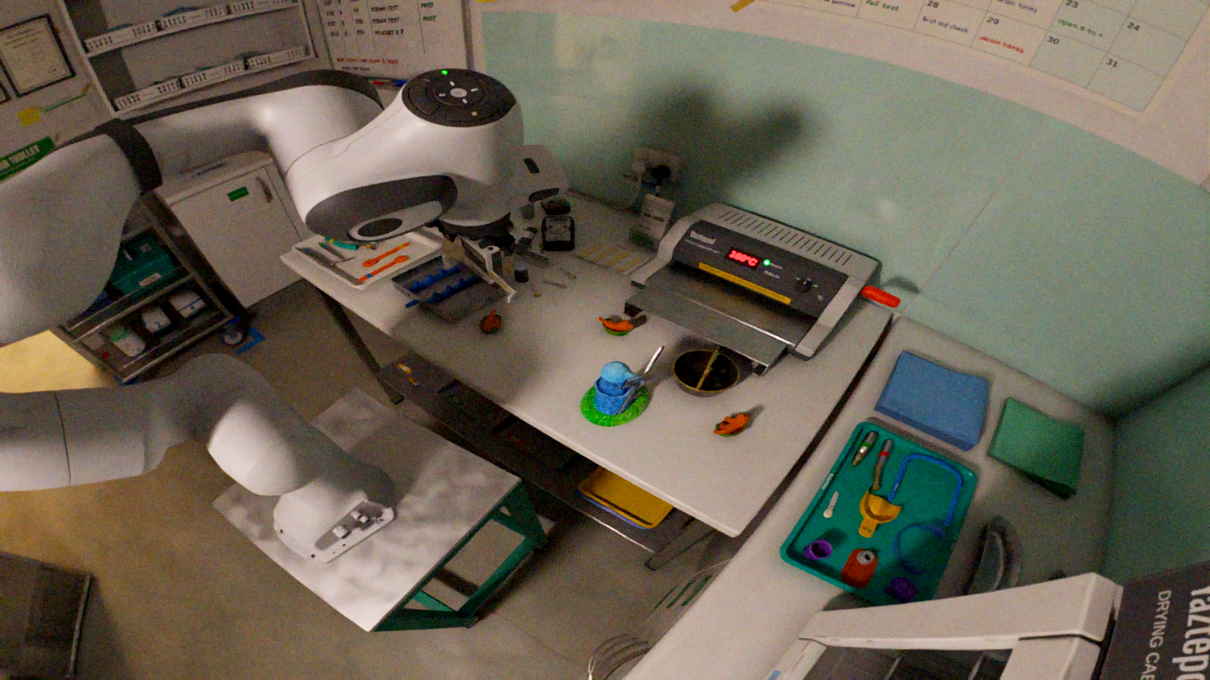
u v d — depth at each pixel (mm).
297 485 412
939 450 742
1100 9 354
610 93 981
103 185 186
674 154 1031
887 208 840
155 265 1371
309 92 258
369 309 910
